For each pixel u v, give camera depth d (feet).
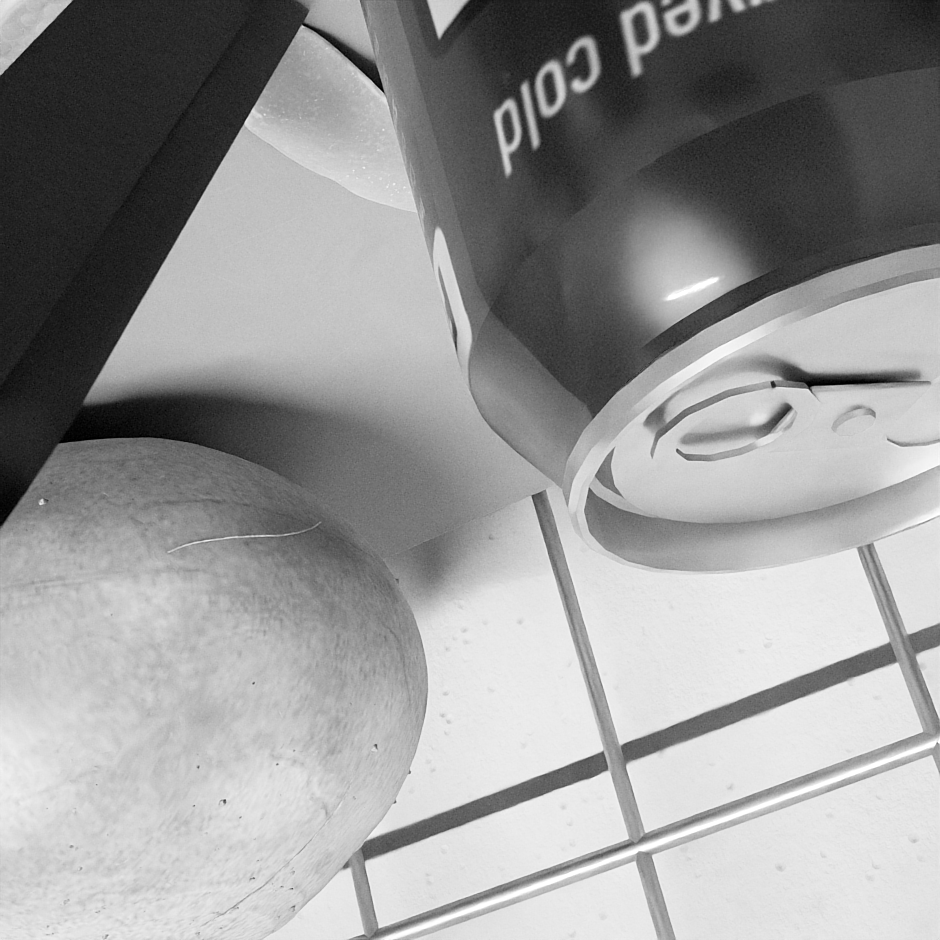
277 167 0.966
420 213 0.533
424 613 1.624
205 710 0.980
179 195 0.178
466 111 0.485
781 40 0.429
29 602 0.963
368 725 1.063
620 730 1.503
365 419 1.254
